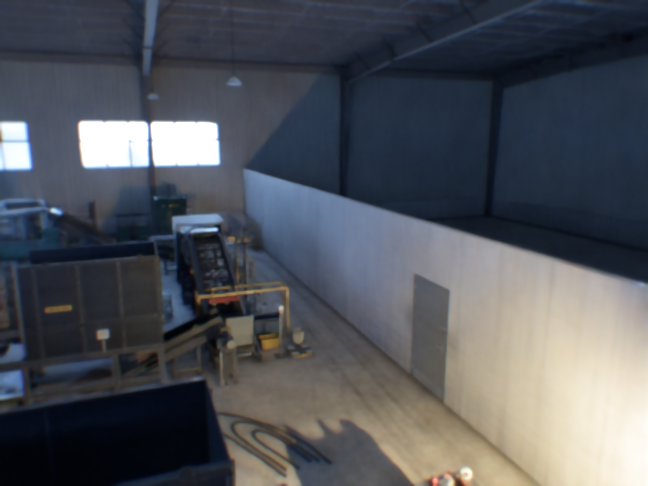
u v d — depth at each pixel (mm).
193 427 4456
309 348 10941
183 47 20029
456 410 8435
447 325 8502
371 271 11207
